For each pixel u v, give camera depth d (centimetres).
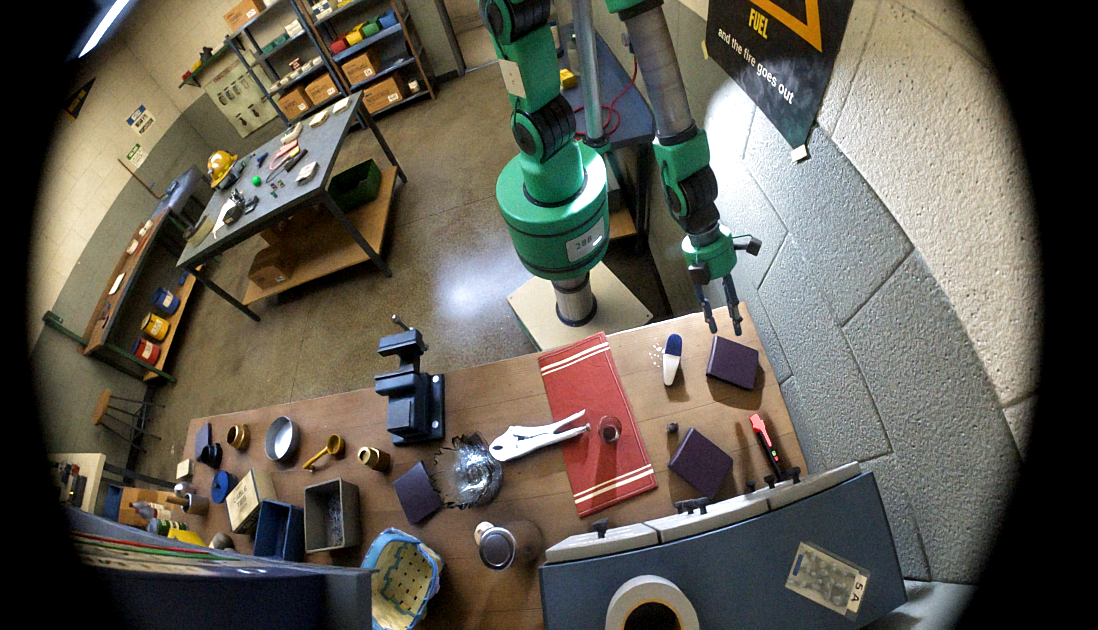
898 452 37.7
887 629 24.9
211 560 21.4
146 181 269.1
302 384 212.8
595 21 177.4
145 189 268.2
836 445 54.4
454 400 84.9
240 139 374.7
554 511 67.7
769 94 55.9
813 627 27.1
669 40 41.6
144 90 256.6
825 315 54.7
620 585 35.6
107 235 220.9
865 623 25.0
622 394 76.0
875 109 33.0
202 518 82.4
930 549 29.4
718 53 69.2
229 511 74.5
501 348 192.0
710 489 61.0
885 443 40.8
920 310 32.4
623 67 151.6
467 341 199.2
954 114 21.6
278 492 82.2
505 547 49.7
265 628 17.4
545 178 85.3
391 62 334.7
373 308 229.3
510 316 200.6
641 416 73.0
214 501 78.9
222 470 83.6
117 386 217.1
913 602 26.5
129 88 235.8
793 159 54.5
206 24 251.4
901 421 37.2
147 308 264.4
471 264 226.8
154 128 276.3
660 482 65.6
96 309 203.8
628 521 63.5
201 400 232.3
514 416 79.6
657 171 143.8
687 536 37.3
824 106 42.9
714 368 71.9
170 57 259.3
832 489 33.8
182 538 71.7
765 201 68.4
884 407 40.9
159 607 11.0
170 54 256.8
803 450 66.8
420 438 80.3
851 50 33.6
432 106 357.3
